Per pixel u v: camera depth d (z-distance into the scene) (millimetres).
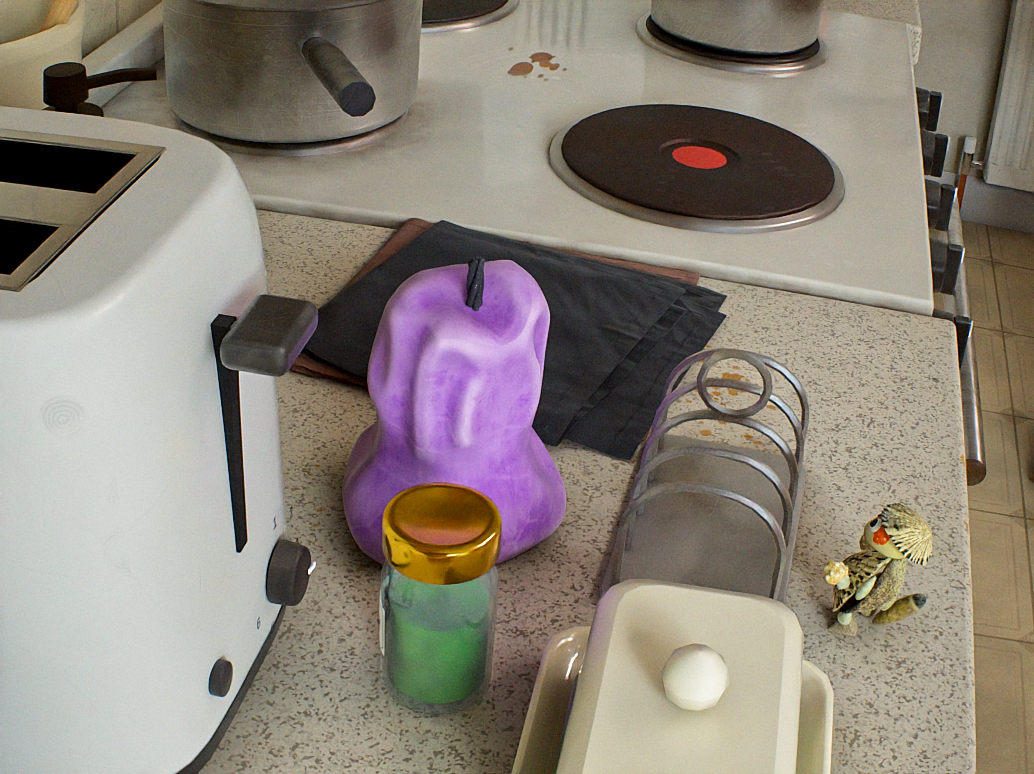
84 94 592
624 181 909
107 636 436
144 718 459
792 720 460
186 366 435
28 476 401
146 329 412
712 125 998
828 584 611
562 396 706
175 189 458
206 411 453
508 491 599
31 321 388
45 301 396
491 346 559
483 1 1201
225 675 488
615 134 972
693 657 450
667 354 751
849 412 725
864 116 1059
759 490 659
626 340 753
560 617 586
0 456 398
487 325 567
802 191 915
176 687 465
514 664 562
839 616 578
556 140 967
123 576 429
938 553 632
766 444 697
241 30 883
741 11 1100
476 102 1028
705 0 1105
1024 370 2572
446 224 859
